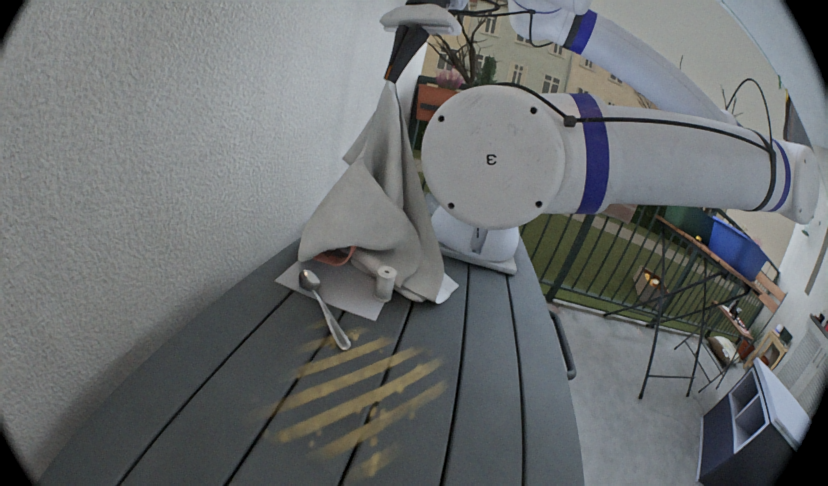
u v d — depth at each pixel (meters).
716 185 0.140
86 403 0.076
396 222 0.362
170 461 0.084
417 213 0.354
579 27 0.253
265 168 0.368
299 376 0.206
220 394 0.160
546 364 0.268
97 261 0.122
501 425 0.191
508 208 0.246
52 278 0.066
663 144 0.167
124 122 0.122
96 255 0.120
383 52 0.624
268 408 0.167
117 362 0.139
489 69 0.866
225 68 0.216
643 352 0.963
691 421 0.457
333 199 0.319
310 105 0.422
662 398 0.647
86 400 0.078
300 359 0.224
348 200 0.319
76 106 0.063
